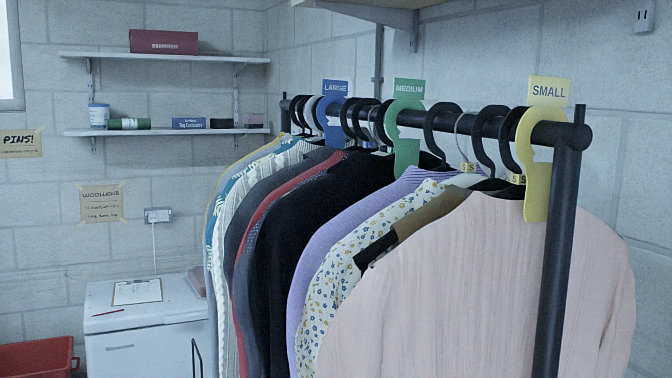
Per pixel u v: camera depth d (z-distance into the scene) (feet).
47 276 9.046
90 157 8.985
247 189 4.046
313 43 7.548
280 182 3.579
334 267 2.433
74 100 8.728
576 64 3.404
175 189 9.645
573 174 2.036
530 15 3.744
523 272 2.374
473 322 2.312
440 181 2.809
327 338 2.110
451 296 2.247
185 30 9.222
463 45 4.455
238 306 3.299
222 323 4.161
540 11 3.664
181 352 7.972
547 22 3.604
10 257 8.763
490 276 2.296
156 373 7.875
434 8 4.807
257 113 9.994
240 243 3.668
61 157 8.806
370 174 3.200
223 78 9.629
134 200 9.394
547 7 3.595
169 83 9.274
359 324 2.101
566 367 2.618
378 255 2.321
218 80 9.600
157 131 8.521
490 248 2.270
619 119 3.146
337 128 4.158
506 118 2.225
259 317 3.152
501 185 2.512
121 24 8.803
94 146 8.932
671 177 2.866
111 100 8.952
